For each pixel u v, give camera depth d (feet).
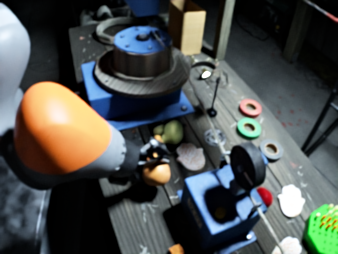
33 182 1.197
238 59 8.690
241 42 9.604
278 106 7.105
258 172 1.448
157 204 2.114
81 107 1.201
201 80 3.295
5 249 2.110
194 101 3.010
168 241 1.893
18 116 1.052
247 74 8.093
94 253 4.172
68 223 4.040
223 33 3.335
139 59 2.428
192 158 2.410
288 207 2.066
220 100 3.056
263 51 9.266
